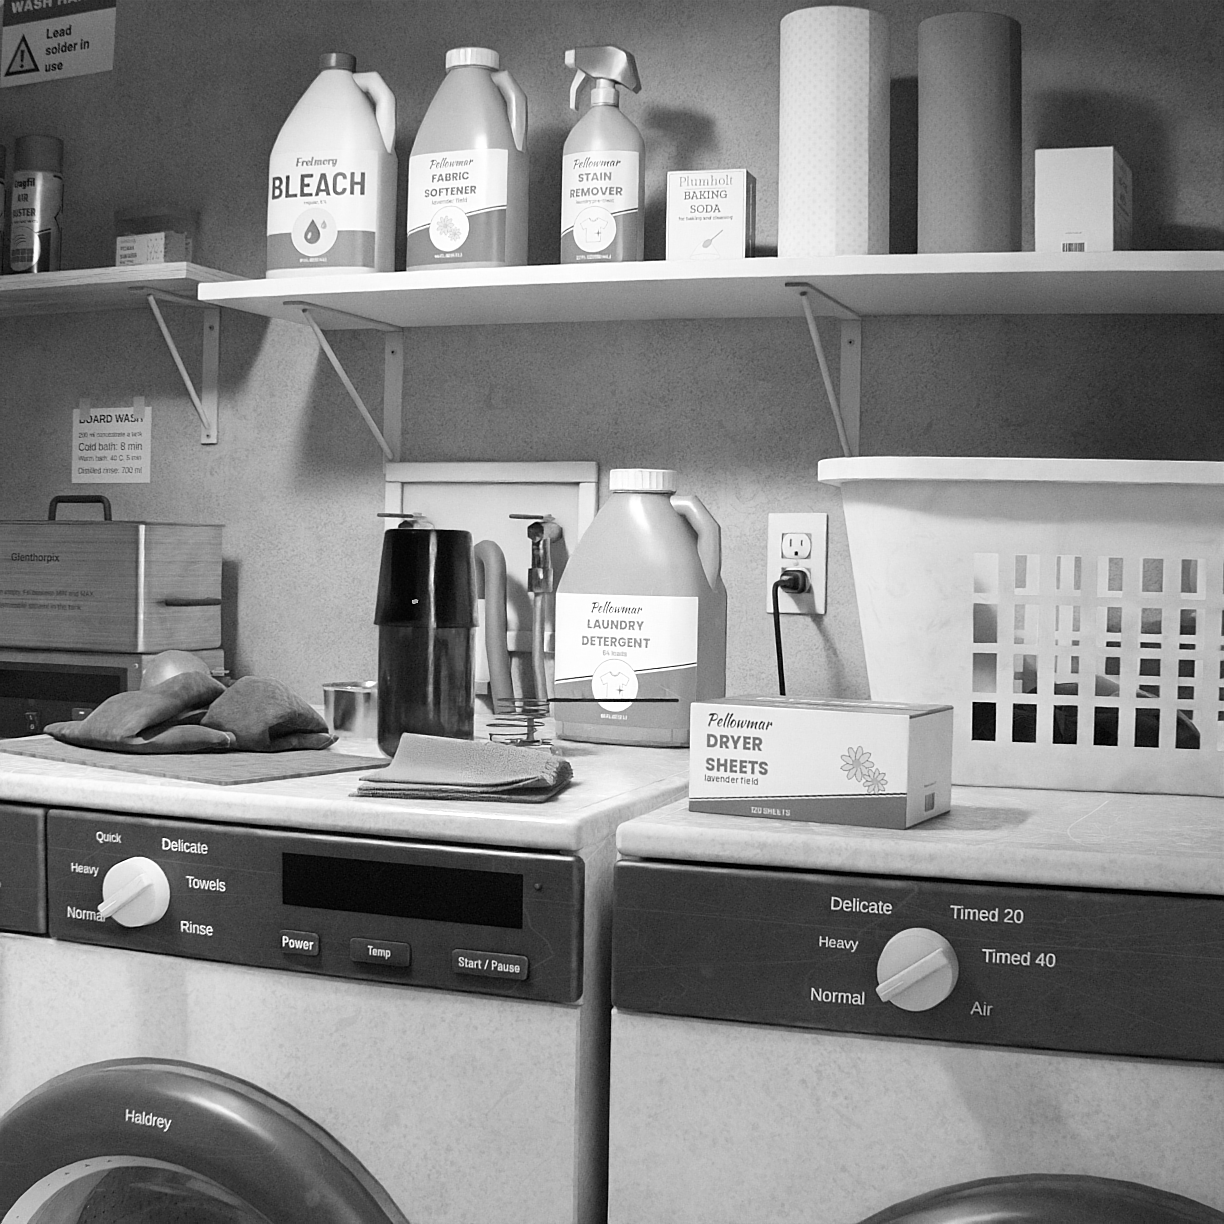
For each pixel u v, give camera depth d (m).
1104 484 1.443
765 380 2.098
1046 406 1.991
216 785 1.429
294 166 2.021
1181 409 1.942
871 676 1.578
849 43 1.843
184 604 2.148
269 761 1.569
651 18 2.129
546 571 2.137
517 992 1.312
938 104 1.809
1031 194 1.987
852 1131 1.236
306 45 2.285
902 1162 1.224
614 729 1.797
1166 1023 1.158
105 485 2.407
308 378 2.297
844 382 2.061
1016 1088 1.197
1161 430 1.950
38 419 2.442
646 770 1.597
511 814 1.317
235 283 1.986
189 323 2.355
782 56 1.890
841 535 2.075
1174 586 1.441
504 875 1.312
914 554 1.500
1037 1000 1.186
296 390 2.304
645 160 1.989
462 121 1.975
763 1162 1.258
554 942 1.301
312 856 1.364
